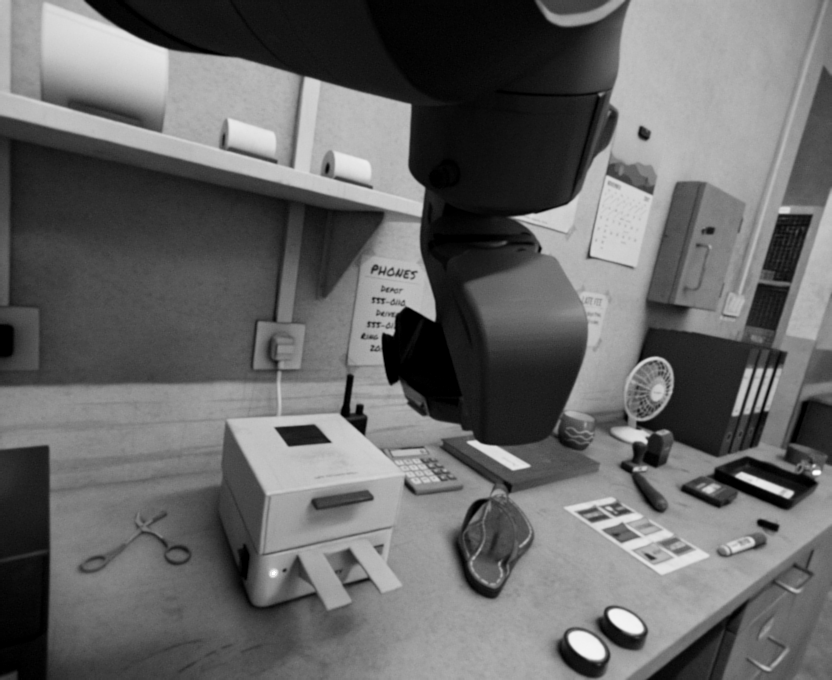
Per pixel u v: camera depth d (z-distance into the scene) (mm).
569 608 585
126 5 145
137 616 465
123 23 158
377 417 944
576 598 606
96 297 621
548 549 707
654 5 1123
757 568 754
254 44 125
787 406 2651
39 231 571
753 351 1251
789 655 1273
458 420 325
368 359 895
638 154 1230
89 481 670
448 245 245
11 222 554
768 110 1592
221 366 739
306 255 775
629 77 1135
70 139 455
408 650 480
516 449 1043
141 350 668
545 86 168
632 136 1197
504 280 208
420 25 93
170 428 717
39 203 564
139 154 481
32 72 533
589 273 1236
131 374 668
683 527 851
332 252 779
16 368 583
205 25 130
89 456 662
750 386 1305
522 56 109
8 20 501
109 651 423
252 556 492
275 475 499
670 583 673
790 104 1668
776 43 1510
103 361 644
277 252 746
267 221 725
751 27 1399
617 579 661
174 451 729
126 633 444
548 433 219
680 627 585
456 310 251
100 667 407
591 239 1205
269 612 498
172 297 674
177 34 151
